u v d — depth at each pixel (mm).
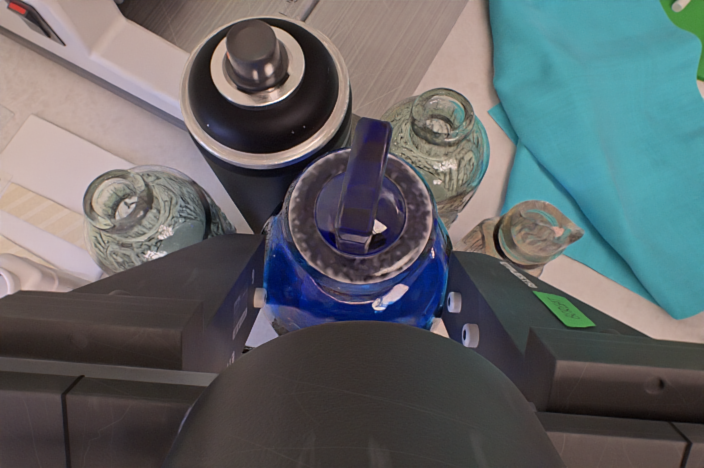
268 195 202
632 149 337
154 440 74
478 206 336
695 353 89
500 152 347
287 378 57
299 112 170
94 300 89
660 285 308
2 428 73
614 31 365
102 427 73
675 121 351
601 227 318
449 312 160
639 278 313
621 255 316
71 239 324
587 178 313
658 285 308
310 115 172
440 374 57
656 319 317
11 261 202
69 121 352
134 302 90
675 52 347
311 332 67
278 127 169
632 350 88
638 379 83
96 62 299
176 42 314
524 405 64
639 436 74
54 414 73
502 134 350
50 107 355
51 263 321
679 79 356
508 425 53
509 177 337
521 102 335
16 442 74
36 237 326
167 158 345
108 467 75
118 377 80
